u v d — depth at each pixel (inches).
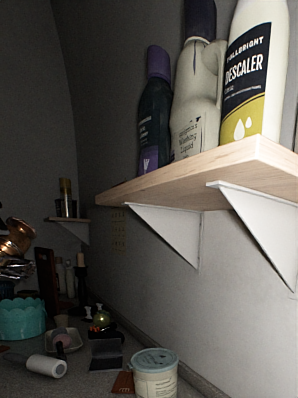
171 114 14.76
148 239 31.28
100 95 38.97
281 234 13.66
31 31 48.92
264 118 9.57
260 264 18.23
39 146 52.43
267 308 18.35
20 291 54.06
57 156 54.96
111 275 45.12
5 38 47.17
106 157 40.57
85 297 46.33
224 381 23.47
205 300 23.83
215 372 24.33
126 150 33.68
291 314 16.86
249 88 9.39
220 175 8.78
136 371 20.48
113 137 37.01
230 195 10.55
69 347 30.81
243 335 20.64
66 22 45.20
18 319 31.93
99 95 39.33
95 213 49.34
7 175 50.26
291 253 14.78
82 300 46.15
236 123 10.04
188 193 13.02
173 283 27.88
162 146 17.22
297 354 16.93
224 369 23.19
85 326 40.15
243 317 20.34
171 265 27.69
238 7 9.19
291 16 13.58
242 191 10.80
